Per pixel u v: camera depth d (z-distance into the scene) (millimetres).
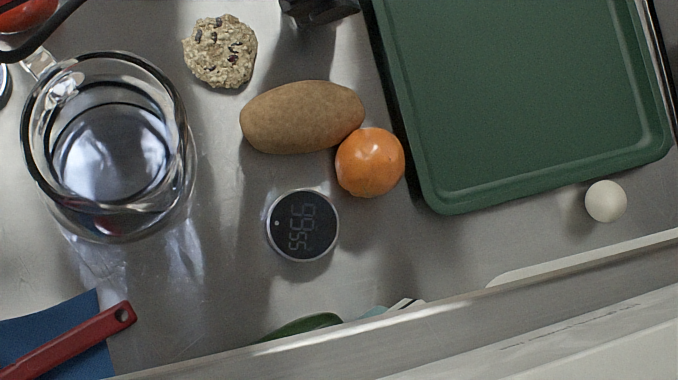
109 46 814
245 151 834
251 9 846
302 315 834
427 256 865
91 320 770
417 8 881
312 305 836
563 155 903
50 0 766
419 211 867
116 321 774
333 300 841
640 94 924
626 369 276
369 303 849
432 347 330
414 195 867
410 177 868
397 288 856
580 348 280
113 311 775
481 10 896
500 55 896
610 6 929
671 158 935
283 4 723
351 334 324
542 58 906
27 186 787
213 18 831
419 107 872
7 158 785
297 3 720
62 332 783
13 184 785
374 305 849
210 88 832
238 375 314
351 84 862
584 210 906
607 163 892
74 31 808
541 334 325
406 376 313
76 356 784
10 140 787
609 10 929
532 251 890
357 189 808
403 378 311
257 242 830
